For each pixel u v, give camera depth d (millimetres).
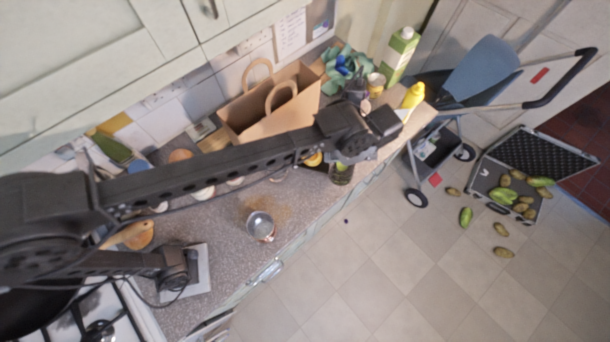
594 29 1093
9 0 248
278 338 1447
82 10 289
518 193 1699
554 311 1479
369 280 1562
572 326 1448
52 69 310
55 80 314
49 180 241
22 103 308
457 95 1087
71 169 755
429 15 1690
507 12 1271
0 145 324
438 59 1686
